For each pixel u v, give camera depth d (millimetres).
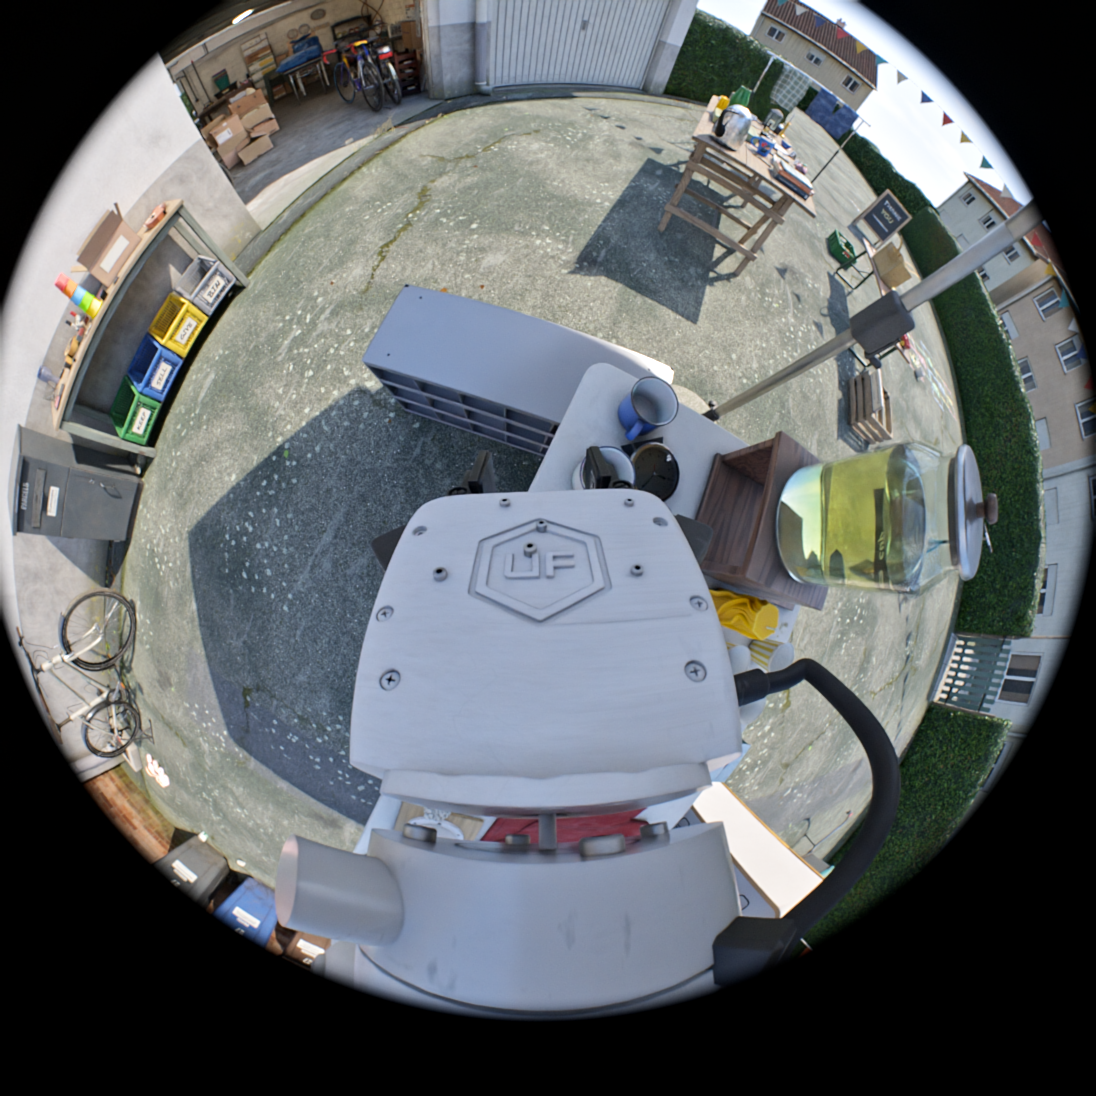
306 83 2168
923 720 1150
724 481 554
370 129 1716
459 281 1417
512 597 76
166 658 824
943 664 1339
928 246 2589
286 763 852
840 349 491
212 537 1050
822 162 3174
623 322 1461
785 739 1125
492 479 190
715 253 1673
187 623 922
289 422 1206
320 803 816
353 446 1222
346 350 1295
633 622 67
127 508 863
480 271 1440
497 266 1455
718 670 54
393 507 1197
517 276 1454
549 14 1131
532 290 1444
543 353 882
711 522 537
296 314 1304
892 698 1217
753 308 1611
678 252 1622
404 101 1884
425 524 105
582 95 2153
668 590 75
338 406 1245
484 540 97
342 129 1717
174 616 908
